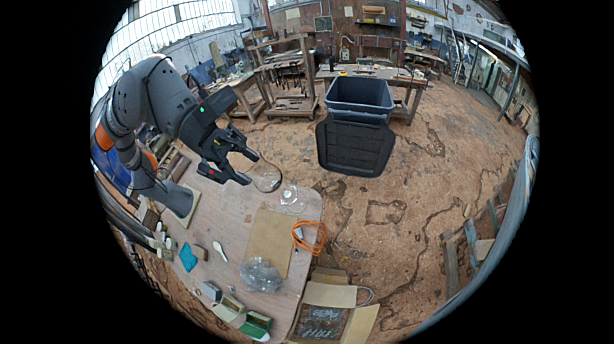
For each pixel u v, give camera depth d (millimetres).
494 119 1417
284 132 2091
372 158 1081
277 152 1802
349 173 1295
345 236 953
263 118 2444
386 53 3074
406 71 1553
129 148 150
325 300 257
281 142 1935
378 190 1227
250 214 524
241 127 2367
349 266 735
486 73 2177
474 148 1182
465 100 2208
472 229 377
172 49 1875
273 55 3325
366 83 1268
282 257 373
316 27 2771
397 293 394
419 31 3725
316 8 2592
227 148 224
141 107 77
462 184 923
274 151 1822
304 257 375
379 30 2659
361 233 947
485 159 949
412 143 1578
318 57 3600
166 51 1692
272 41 1448
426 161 1328
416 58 4469
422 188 1104
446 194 942
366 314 154
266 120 2391
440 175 1133
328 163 1323
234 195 601
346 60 3094
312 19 2857
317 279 510
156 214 376
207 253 336
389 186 1230
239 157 1811
